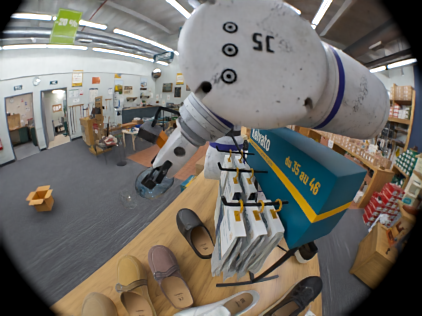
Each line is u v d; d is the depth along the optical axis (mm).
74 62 2657
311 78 50
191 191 752
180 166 246
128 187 1802
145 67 6325
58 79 2282
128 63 5197
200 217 559
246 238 167
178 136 228
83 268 408
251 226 166
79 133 3710
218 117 203
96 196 1407
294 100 56
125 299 121
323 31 1812
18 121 1741
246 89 60
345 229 738
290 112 59
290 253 149
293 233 126
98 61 3665
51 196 890
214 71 61
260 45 51
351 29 983
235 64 58
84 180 1651
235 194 242
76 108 3383
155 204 1565
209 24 52
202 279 258
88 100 3837
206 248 367
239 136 572
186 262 324
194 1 1592
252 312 118
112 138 2616
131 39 4150
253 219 168
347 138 1781
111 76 4573
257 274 258
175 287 207
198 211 598
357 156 1325
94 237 796
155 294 179
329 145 2610
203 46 57
